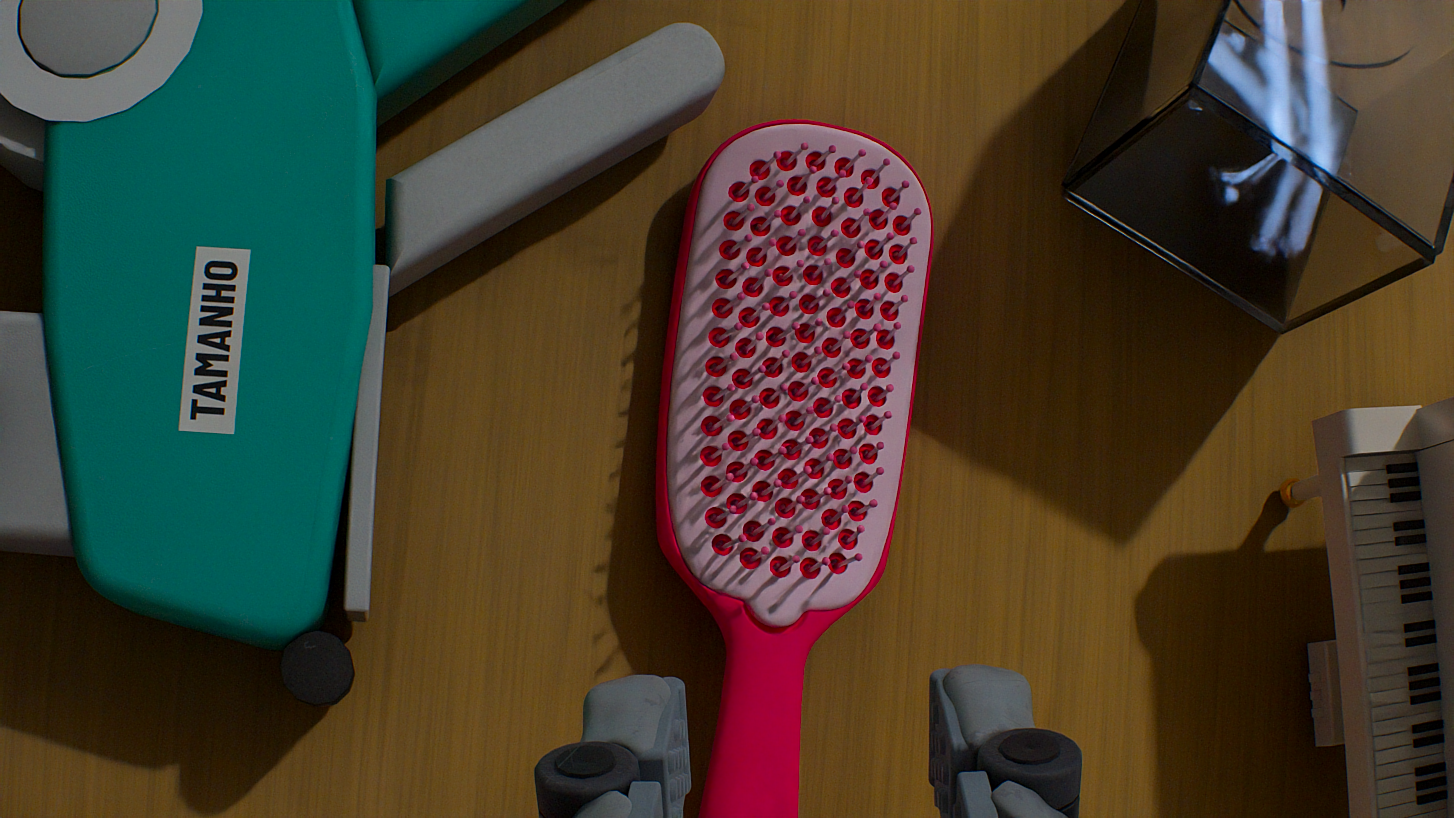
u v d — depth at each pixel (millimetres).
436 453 378
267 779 356
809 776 383
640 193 400
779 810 353
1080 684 402
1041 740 195
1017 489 408
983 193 421
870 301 381
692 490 373
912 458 403
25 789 342
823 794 383
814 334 387
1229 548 418
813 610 370
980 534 403
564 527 381
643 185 401
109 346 329
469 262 388
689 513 371
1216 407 425
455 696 369
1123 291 425
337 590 367
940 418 407
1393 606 373
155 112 340
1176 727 406
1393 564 375
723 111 409
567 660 376
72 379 326
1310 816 410
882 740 389
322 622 355
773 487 363
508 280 389
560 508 382
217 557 326
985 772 192
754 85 412
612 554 383
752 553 371
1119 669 405
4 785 341
